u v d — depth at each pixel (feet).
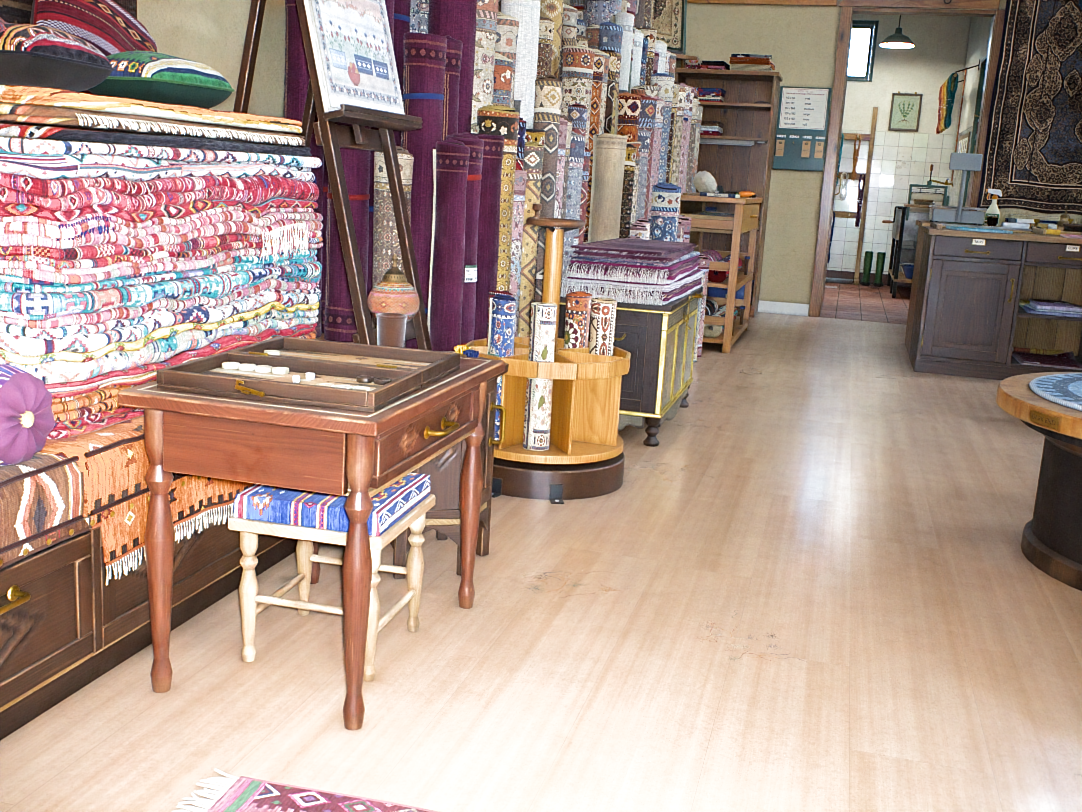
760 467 12.918
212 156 7.658
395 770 5.959
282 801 5.571
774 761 6.287
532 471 11.063
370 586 6.223
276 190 8.472
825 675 7.448
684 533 10.305
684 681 7.233
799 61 27.914
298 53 11.662
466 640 7.667
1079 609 8.953
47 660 6.066
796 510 11.262
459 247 11.666
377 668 7.158
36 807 5.434
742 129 28.381
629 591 8.764
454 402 7.385
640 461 12.867
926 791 6.064
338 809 5.531
